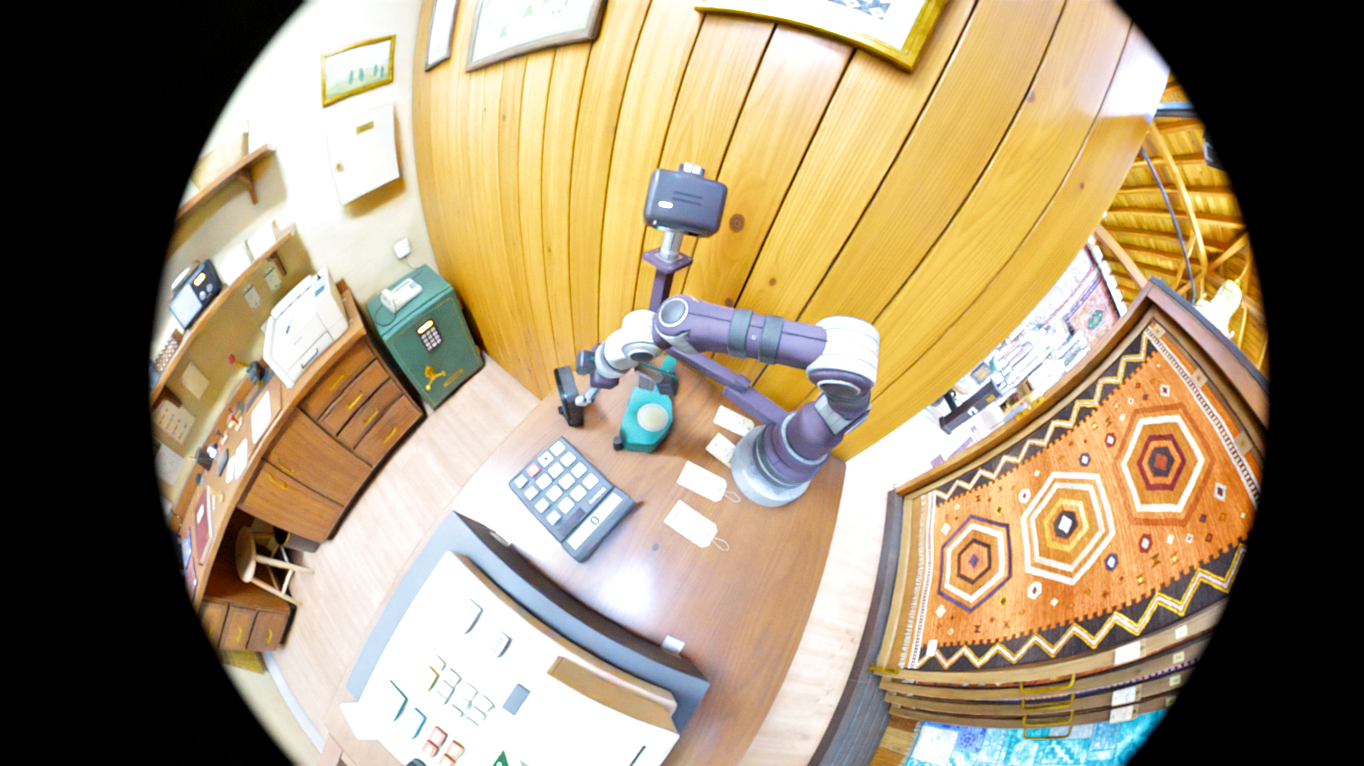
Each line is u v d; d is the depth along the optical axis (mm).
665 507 469
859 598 1221
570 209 506
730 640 350
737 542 465
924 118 175
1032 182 134
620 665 218
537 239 609
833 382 200
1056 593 296
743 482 508
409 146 466
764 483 501
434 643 120
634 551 407
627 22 181
